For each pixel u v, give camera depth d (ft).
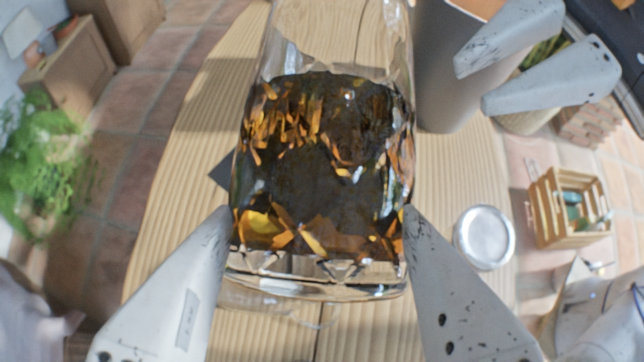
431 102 1.565
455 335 0.199
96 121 3.927
